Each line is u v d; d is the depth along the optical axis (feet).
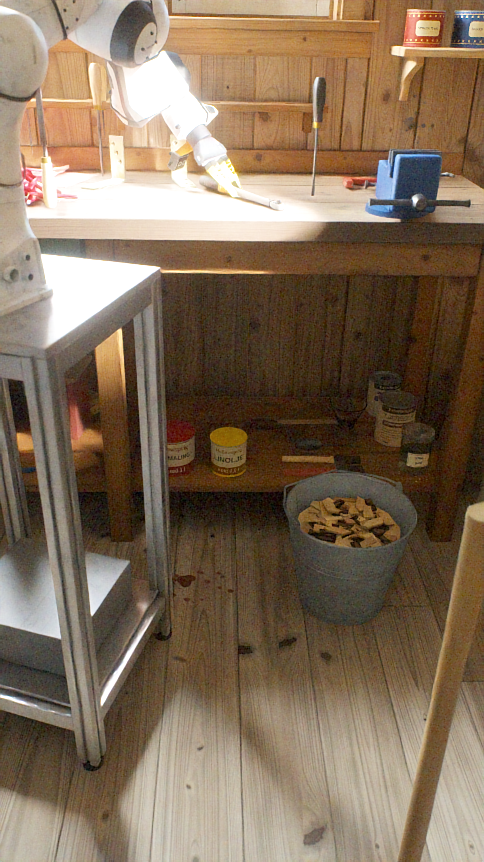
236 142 6.577
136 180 6.184
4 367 3.179
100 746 4.443
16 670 4.530
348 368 7.718
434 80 6.361
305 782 4.429
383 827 4.188
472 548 2.352
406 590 5.961
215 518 6.793
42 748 4.603
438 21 5.775
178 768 4.497
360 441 6.932
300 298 7.326
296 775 4.469
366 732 4.752
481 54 5.771
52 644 4.366
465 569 2.400
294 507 5.732
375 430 6.950
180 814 4.234
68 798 4.311
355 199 5.656
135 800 4.306
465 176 6.776
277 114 6.472
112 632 4.829
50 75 6.271
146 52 3.963
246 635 5.492
